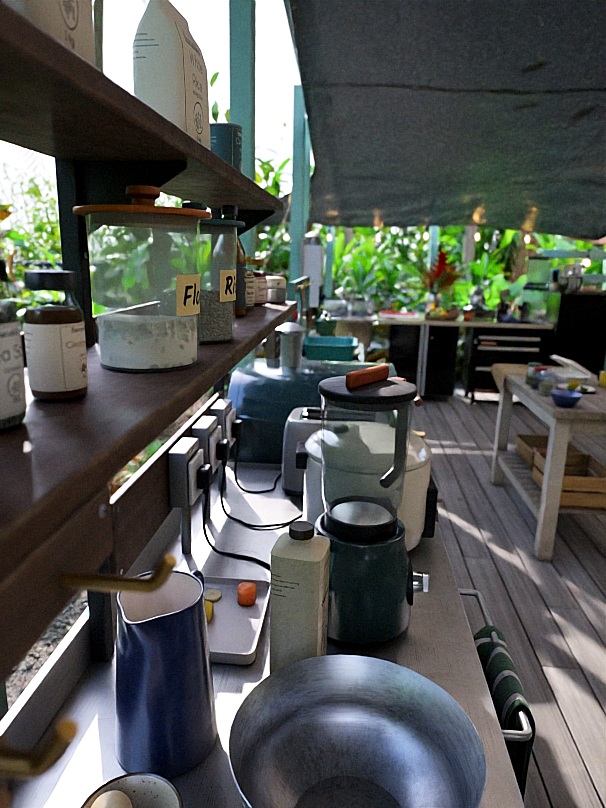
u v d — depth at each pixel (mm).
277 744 659
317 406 1631
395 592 878
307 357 3298
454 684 820
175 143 586
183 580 717
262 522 1301
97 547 346
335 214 6375
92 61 492
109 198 698
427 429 5200
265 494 1453
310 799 638
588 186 5185
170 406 475
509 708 808
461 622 960
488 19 2999
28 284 443
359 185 5469
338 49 3348
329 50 3360
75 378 463
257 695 647
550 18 2964
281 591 750
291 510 1365
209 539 1219
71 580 302
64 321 448
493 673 884
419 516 1143
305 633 756
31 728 690
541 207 5799
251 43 2121
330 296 7061
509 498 3740
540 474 3243
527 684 2108
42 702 714
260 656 868
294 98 4145
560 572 2869
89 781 658
